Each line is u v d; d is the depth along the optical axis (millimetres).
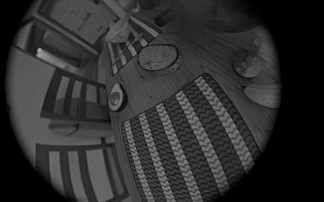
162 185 136
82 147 464
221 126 127
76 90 1447
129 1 1917
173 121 181
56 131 653
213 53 179
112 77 376
